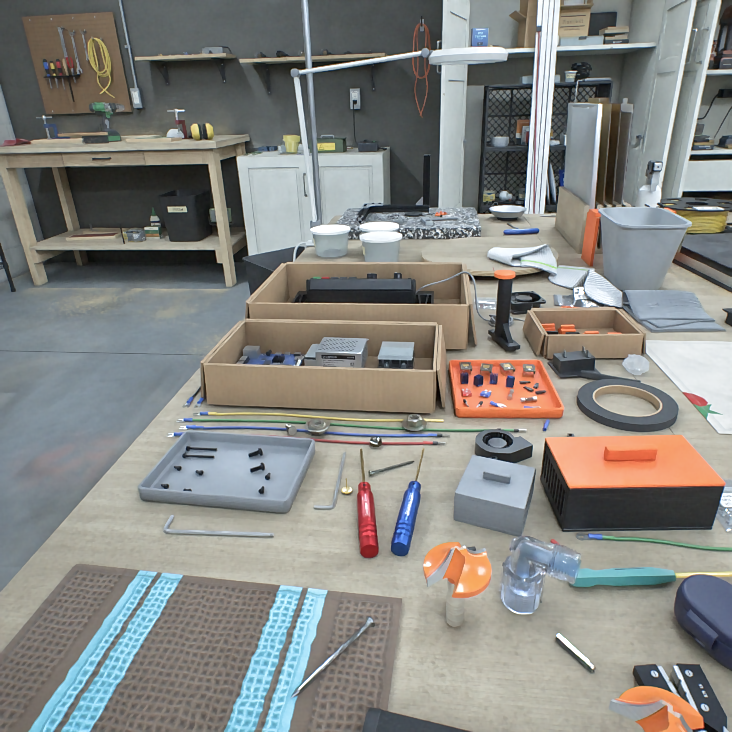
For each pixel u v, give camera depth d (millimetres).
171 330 3031
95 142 3420
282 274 1017
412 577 443
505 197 3481
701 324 884
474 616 409
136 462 598
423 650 385
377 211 1697
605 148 1221
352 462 586
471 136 3686
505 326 833
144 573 453
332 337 793
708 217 1419
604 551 462
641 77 3103
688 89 2604
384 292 943
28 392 2418
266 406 688
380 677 365
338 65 1277
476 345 850
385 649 383
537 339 808
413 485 527
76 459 1946
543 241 1428
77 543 490
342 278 957
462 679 365
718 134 3516
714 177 3118
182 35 3648
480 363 771
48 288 3812
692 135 2586
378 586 436
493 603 418
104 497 546
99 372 2579
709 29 2419
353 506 523
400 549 460
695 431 619
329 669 371
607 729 333
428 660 378
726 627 359
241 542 485
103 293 3671
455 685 361
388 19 3475
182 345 2837
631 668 368
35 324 3181
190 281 3858
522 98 3556
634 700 291
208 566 461
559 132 3615
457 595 363
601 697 351
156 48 3699
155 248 3659
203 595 431
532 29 3055
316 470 575
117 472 583
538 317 882
